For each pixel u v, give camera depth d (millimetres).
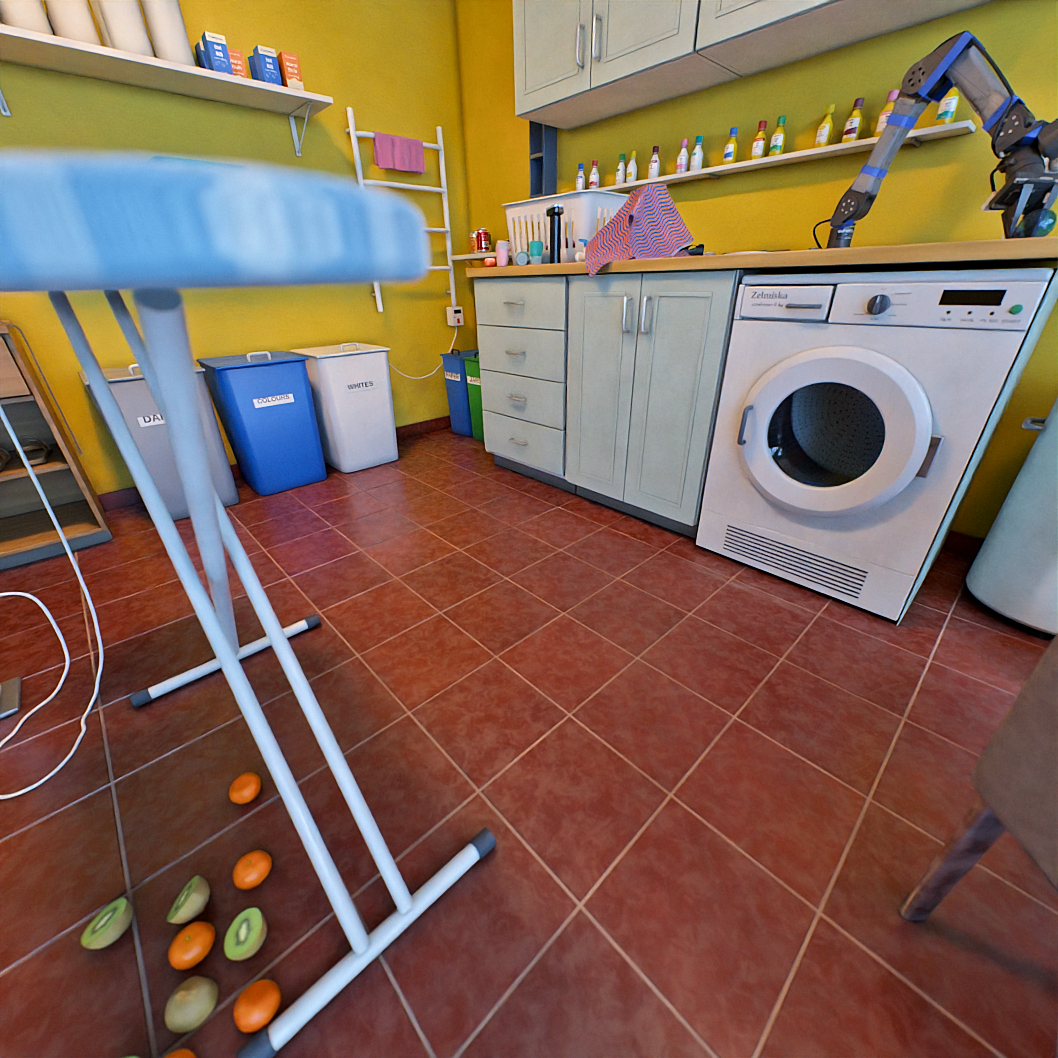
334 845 807
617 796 873
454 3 2316
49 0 1394
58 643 1284
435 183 2542
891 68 1335
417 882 754
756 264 1205
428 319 2776
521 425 2113
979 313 960
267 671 1174
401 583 1507
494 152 2445
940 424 1067
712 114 1687
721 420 1436
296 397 2090
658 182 1830
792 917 703
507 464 2398
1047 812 477
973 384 1005
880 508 1208
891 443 1121
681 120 1766
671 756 944
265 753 672
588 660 1186
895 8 1193
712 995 629
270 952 679
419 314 2728
